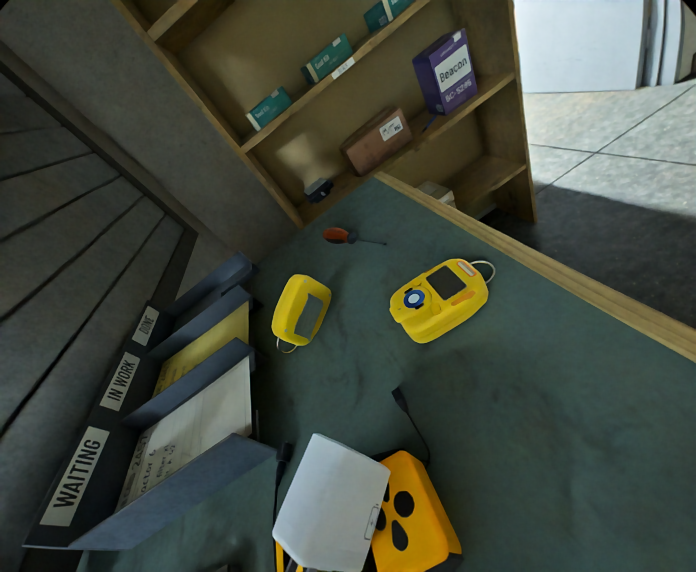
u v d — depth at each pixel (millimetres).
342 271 410
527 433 180
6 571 260
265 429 300
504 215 1602
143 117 1000
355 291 365
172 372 428
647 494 142
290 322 321
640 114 1537
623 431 159
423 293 250
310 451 161
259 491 257
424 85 1083
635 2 1432
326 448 156
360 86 1123
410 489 169
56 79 895
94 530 256
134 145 1036
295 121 1128
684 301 936
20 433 330
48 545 251
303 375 320
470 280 236
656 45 1493
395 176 1377
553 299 225
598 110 1733
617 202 1281
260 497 253
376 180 544
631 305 194
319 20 980
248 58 982
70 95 922
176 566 255
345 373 290
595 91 1863
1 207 479
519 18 2002
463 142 1377
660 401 159
